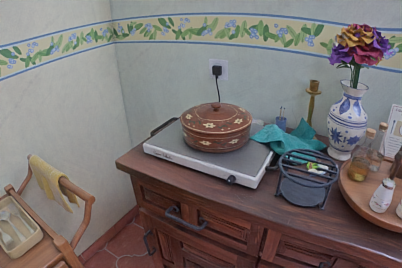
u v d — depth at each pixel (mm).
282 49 791
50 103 985
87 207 675
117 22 1127
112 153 1396
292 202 554
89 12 1016
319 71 754
